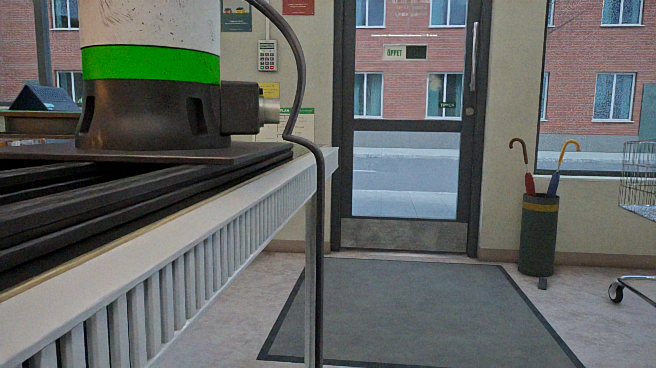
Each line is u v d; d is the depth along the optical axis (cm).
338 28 301.2
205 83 45.9
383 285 254.9
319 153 46.0
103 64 42.2
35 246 18.1
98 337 15.4
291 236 315.2
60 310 14.3
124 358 17.0
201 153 39.7
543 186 292.4
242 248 31.5
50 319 13.7
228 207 31.2
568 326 208.2
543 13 278.6
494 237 300.1
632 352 185.4
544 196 284.8
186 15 43.2
